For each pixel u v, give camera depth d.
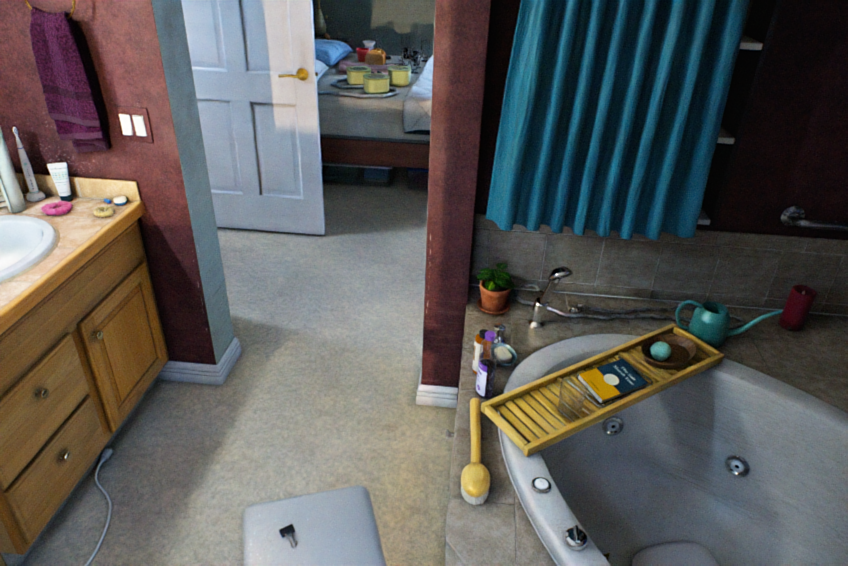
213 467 2.241
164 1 1.943
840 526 1.794
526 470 1.571
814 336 2.197
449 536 1.453
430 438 2.395
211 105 3.472
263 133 3.521
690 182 1.901
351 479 2.213
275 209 3.756
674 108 1.787
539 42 1.700
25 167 2.139
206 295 2.431
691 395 2.018
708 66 1.741
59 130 2.038
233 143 3.577
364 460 2.290
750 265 2.258
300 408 2.516
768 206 2.151
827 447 1.781
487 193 2.238
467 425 1.766
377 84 4.192
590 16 1.686
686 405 2.038
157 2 1.904
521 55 1.774
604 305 2.329
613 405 1.743
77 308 1.927
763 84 1.952
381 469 2.256
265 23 3.215
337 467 2.258
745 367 1.959
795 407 1.825
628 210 1.926
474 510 1.518
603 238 2.267
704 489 2.069
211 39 3.286
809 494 1.849
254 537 1.436
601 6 1.645
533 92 1.768
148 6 1.879
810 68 1.914
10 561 1.841
